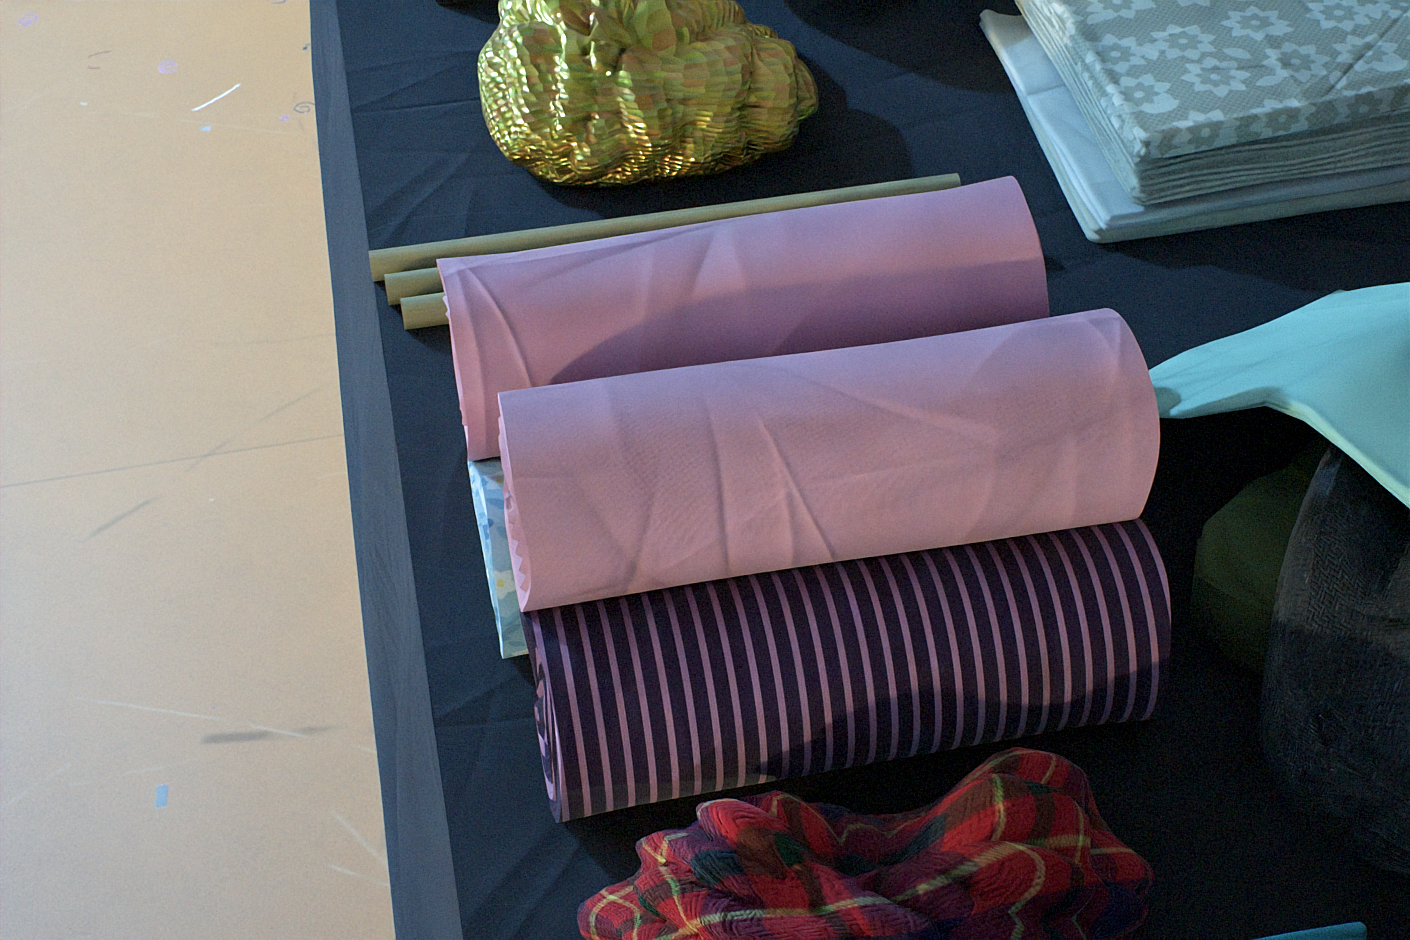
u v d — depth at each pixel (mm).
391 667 1125
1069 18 1135
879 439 801
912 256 870
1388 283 1072
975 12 1269
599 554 794
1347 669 825
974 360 817
